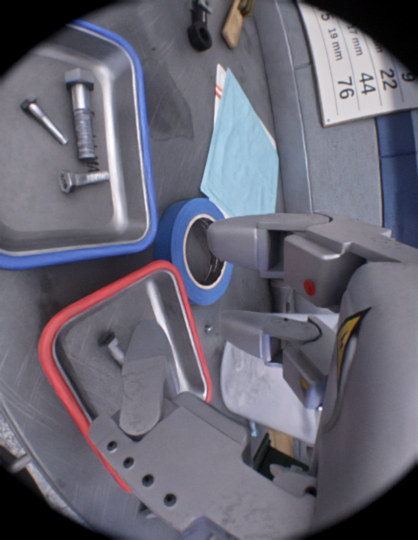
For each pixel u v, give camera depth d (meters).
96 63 0.164
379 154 0.451
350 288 0.057
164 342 0.091
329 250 0.077
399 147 0.426
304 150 0.506
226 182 0.343
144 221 0.186
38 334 0.152
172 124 0.257
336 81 0.440
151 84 0.231
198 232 0.295
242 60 0.402
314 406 0.106
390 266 0.052
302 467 0.588
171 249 0.223
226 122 0.345
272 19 0.444
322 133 0.495
